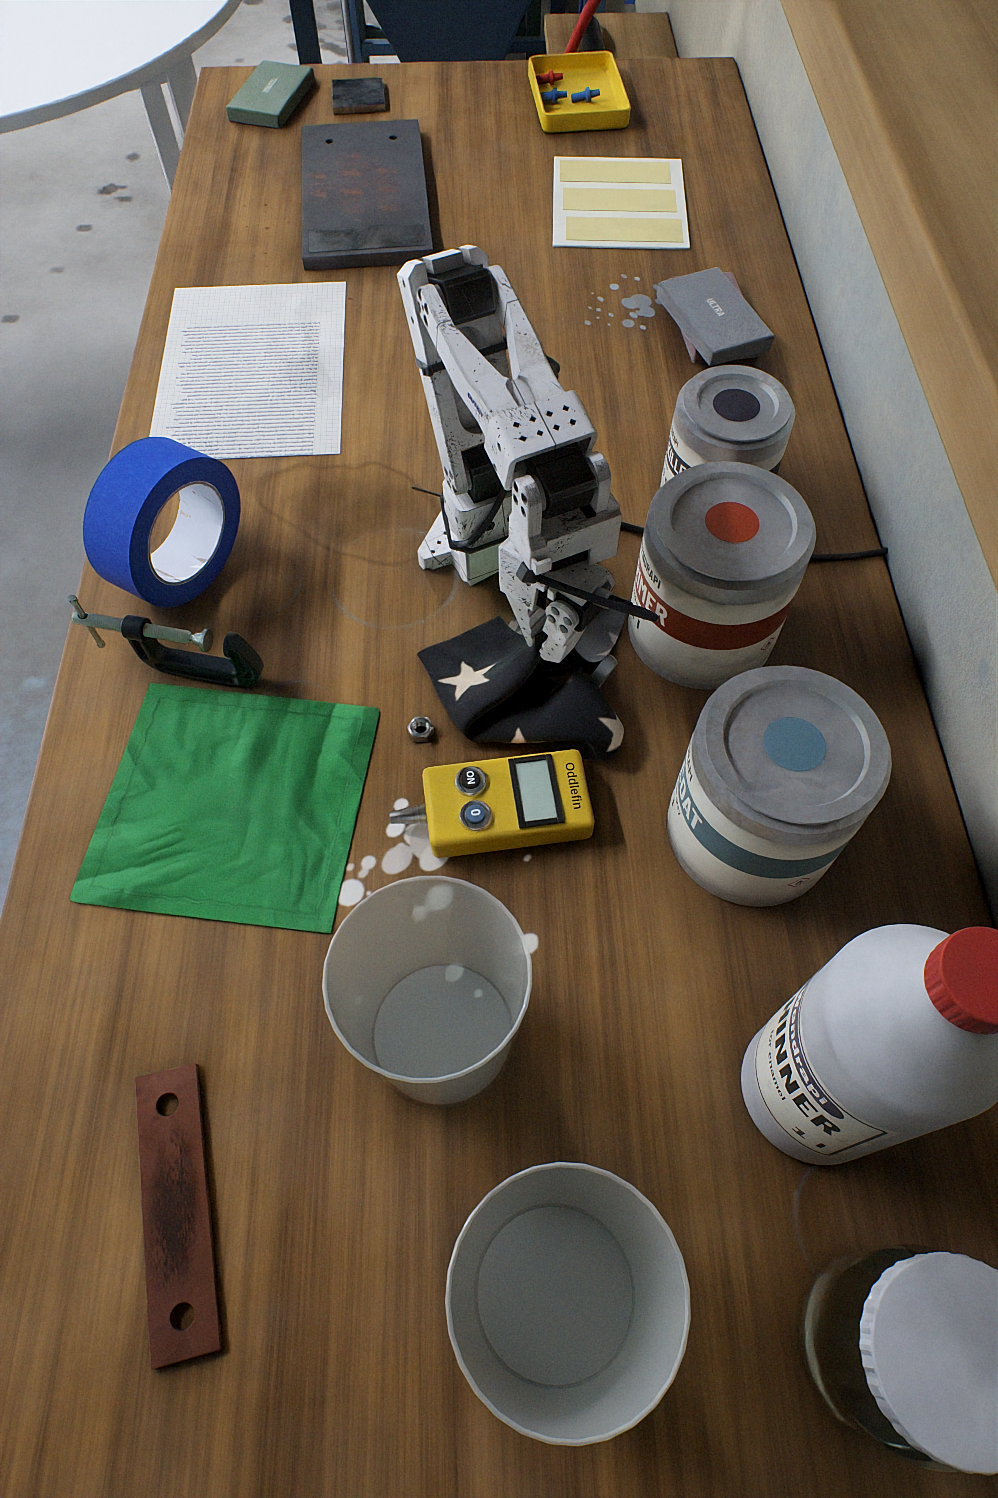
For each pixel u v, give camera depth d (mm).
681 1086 568
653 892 628
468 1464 478
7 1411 489
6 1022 586
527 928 616
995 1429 394
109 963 604
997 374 198
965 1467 388
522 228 987
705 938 613
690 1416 488
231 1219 533
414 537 779
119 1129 556
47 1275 519
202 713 695
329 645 726
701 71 1141
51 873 634
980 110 249
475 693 675
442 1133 555
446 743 684
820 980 435
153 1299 508
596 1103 563
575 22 1522
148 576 685
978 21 272
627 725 691
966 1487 474
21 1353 501
